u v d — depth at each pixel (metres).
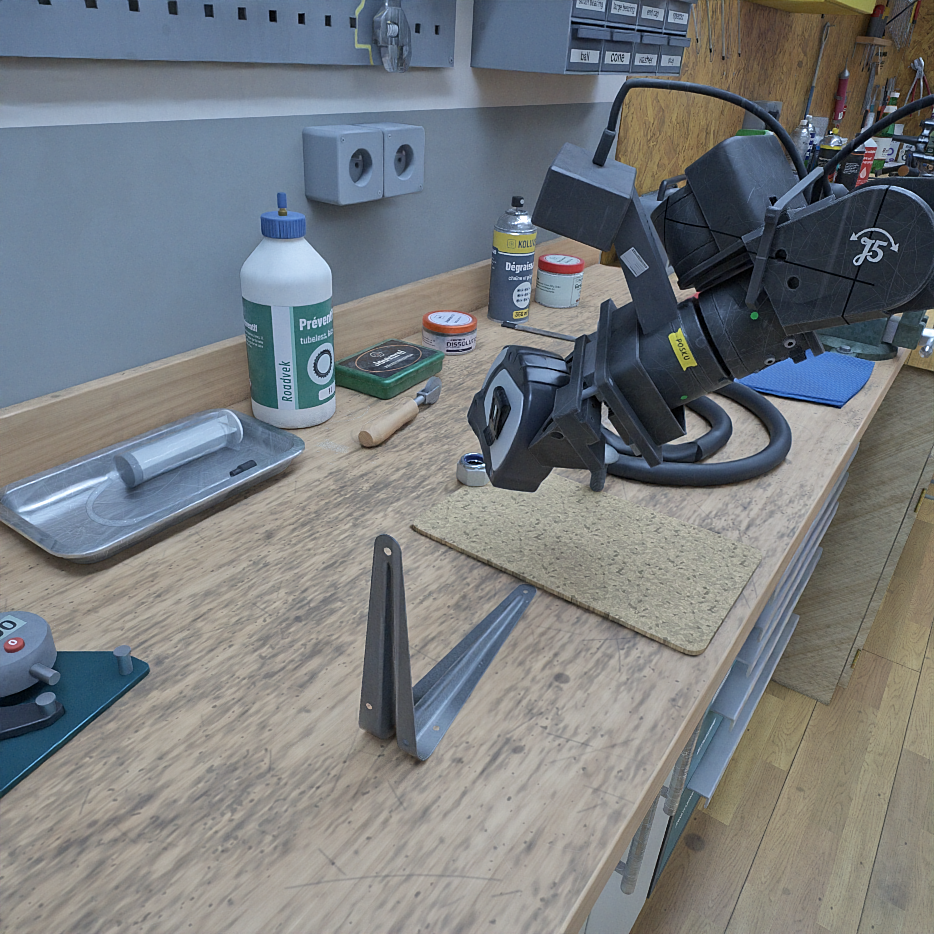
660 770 0.456
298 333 0.757
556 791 0.433
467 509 0.680
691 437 0.847
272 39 0.749
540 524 0.665
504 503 0.692
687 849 1.358
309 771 0.435
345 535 0.644
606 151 0.418
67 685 0.475
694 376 0.444
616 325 0.477
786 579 1.042
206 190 0.761
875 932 1.246
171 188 0.729
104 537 0.615
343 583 0.587
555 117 1.253
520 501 0.697
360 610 0.560
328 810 0.414
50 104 0.617
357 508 0.681
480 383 0.949
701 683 0.514
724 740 1.202
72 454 0.711
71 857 0.383
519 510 0.683
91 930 0.353
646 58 1.135
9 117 0.596
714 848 1.363
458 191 1.102
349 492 0.705
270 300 0.738
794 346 0.425
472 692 0.495
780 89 2.202
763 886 1.305
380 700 0.428
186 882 0.375
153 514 0.610
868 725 1.639
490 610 0.568
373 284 1.014
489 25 0.996
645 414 0.449
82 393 0.700
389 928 0.361
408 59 0.867
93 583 0.570
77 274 0.681
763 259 0.384
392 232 1.012
